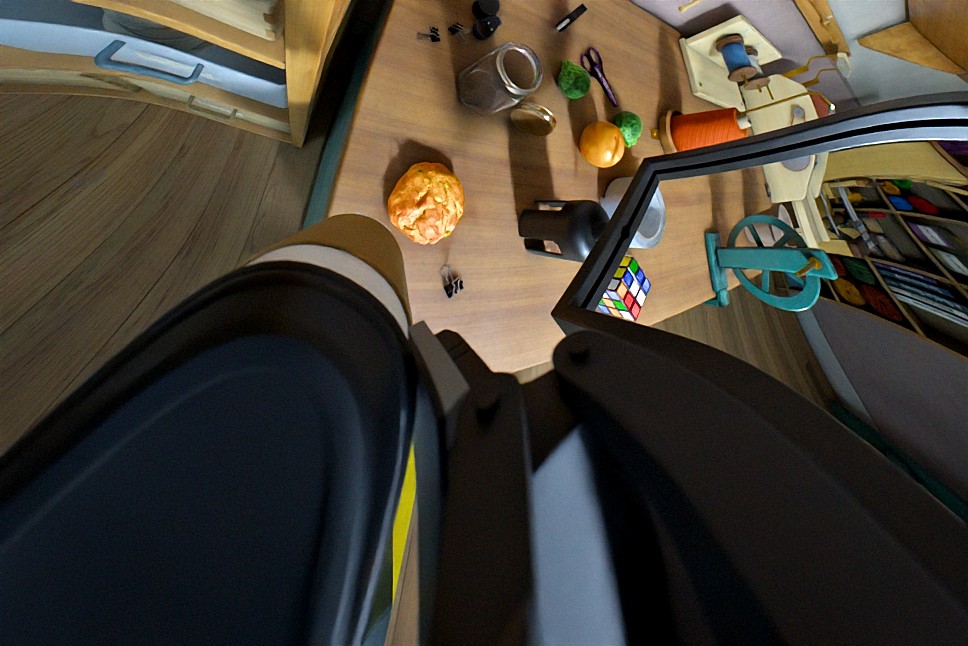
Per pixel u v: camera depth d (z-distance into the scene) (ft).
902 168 3.236
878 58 3.644
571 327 0.610
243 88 1.367
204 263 1.848
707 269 1.643
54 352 1.562
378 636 1.306
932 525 0.286
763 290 1.462
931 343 4.933
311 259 0.201
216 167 2.147
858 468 0.305
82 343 1.589
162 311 1.701
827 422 0.323
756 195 2.538
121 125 1.910
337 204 0.824
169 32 1.224
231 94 1.484
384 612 1.323
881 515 0.292
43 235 1.641
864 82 4.418
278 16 0.719
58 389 1.545
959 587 0.275
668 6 2.846
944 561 0.279
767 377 0.359
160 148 1.974
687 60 2.785
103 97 1.922
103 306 1.635
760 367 4.770
